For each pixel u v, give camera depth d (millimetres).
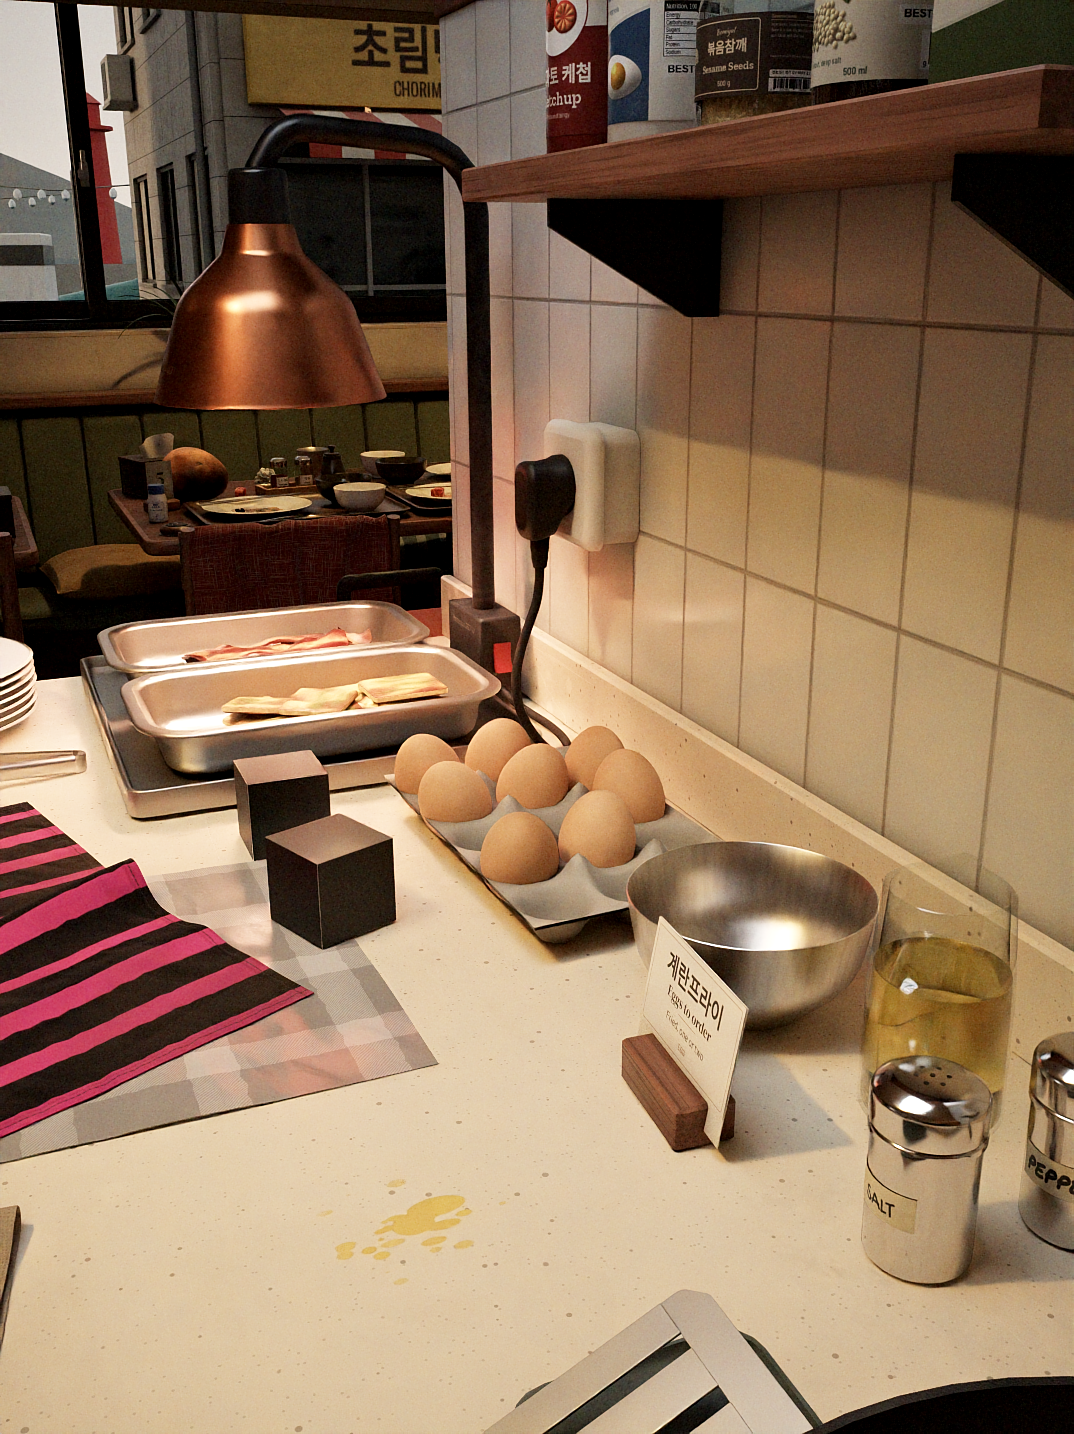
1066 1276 494
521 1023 660
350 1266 501
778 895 714
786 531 777
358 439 3763
